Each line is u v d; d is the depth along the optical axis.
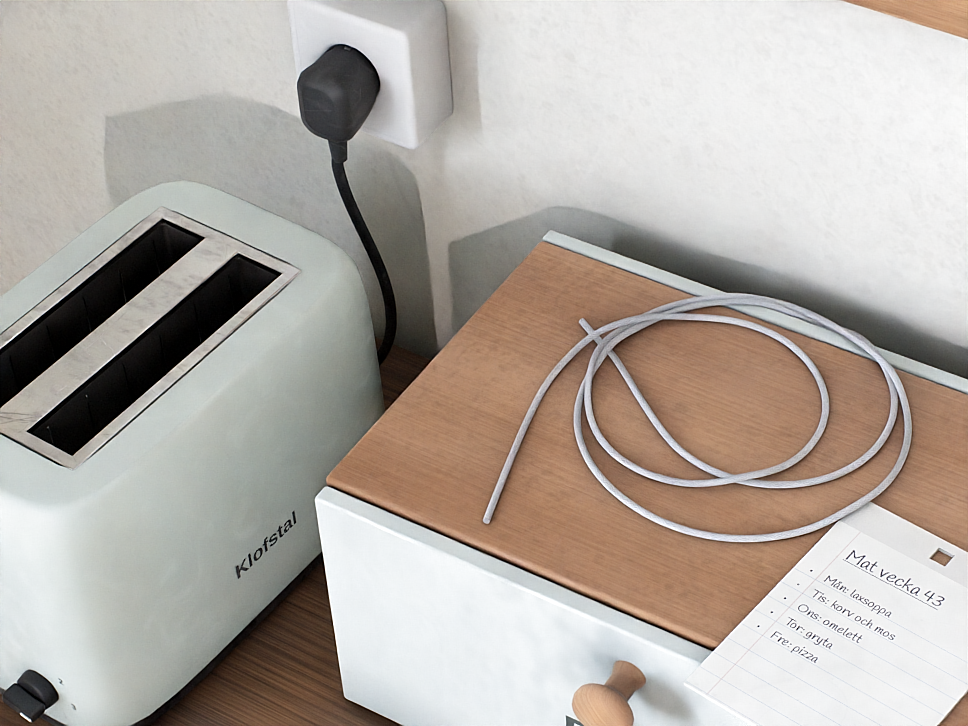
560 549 1.124
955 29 1.081
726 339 1.227
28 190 1.641
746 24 1.172
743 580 1.105
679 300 1.251
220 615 1.273
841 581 1.099
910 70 1.132
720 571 1.109
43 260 1.690
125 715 1.246
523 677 1.161
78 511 1.145
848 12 1.130
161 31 1.441
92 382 1.212
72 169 1.593
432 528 1.142
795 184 1.224
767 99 1.196
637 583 1.106
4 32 1.535
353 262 1.282
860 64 1.147
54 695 1.233
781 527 1.128
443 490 1.155
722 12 1.175
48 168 1.609
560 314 1.247
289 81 1.402
